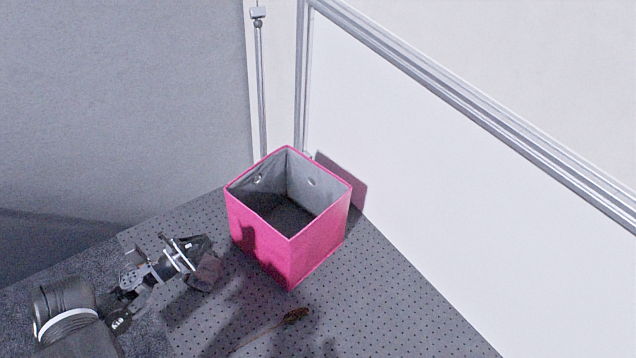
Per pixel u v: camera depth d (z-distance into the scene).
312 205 1.535
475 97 0.969
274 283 1.412
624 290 0.879
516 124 0.911
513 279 1.121
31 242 2.050
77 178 1.984
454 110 1.054
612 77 0.844
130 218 2.332
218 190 1.664
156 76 1.905
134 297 1.028
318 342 1.290
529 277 1.073
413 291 1.414
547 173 0.915
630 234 0.823
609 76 0.847
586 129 0.926
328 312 1.354
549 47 0.918
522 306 1.133
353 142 1.477
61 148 1.847
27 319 2.021
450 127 1.087
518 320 1.167
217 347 1.268
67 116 1.776
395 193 1.396
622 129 0.868
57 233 2.107
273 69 1.945
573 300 0.992
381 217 1.523
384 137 1.325
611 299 0.911
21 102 1.636
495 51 1.023
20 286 2.129
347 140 1.502
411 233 1.412
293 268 1.315
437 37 1.142
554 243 0.972
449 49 1.127
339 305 1.371
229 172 2.578
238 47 2.068
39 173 1.858
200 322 1.315
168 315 1.326
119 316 0.988
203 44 1.946
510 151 0.969
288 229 1.543
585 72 0.880
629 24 0.785
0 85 1.558
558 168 0.854
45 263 2.177
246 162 2.614
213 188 2.581
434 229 1.305
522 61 0.979
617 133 0.879
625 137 0.870
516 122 0.909
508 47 0.993
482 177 1.067
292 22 1.666
